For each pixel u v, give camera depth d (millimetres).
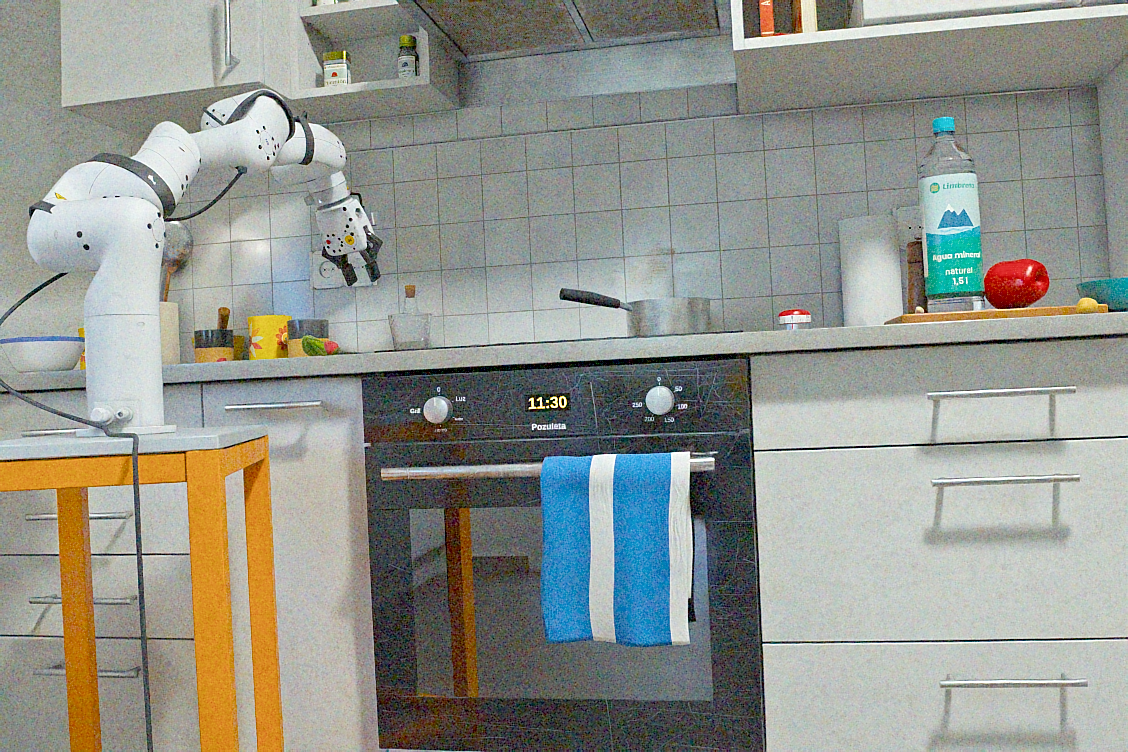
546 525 1468
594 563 1456
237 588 1683
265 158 1560
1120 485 1421
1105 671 1422
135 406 1286
